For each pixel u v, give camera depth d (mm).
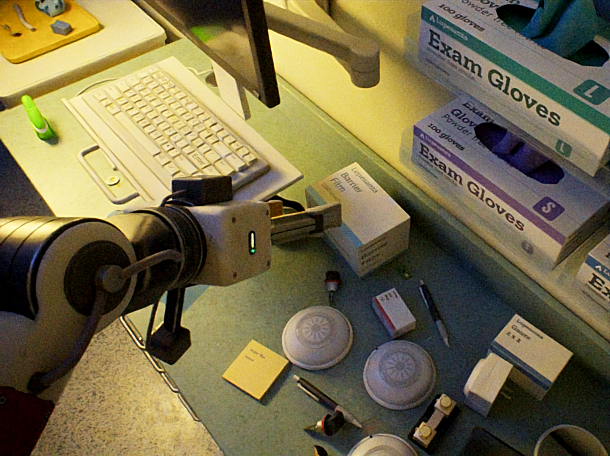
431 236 1144
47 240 311
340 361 984
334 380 962
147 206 445
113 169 1239
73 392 1763
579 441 904
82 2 1708
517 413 938
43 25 1620
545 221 651
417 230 1170
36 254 305
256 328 1017
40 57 1535
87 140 1297
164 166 923
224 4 733
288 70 1275
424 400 942
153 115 998
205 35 843
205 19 810
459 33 590
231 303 1047
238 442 892
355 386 957
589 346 937
